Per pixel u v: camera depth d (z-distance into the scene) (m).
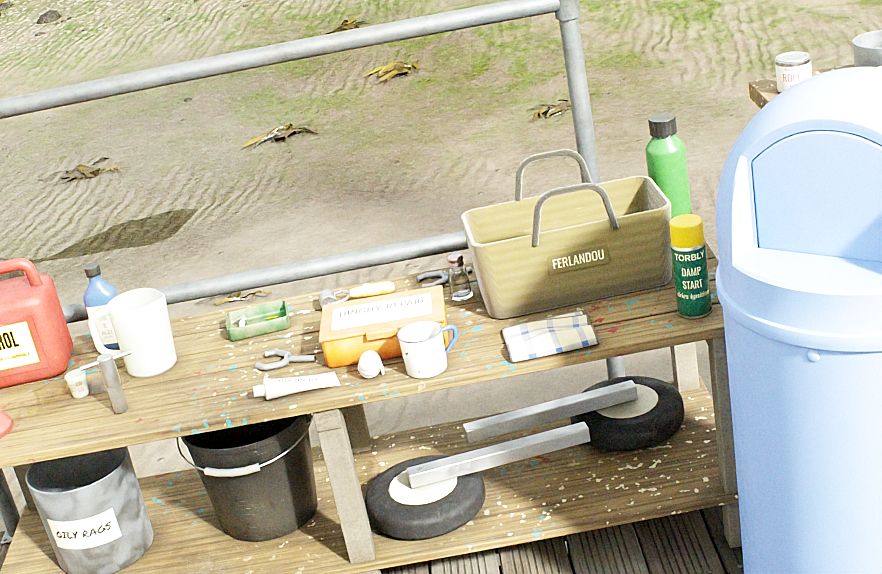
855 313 1.828
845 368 1.872
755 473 2.097
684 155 2.720
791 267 1.917
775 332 1.910
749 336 1.979
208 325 2.810
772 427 2.007
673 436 2.810
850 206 1.874
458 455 2.703
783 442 1.999
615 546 2.724
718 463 2.612
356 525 2.557
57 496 2.598
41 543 2.844
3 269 2.654
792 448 1.989
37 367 2.682
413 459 2.793
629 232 2.540
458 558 2.781
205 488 2.720
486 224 2.700
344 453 2.488
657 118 2.705
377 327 2.503
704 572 2.594
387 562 2.585
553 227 2.718
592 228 2.526
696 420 2.851
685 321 2.459
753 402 2.031
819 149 1.864
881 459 1.921
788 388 1.945
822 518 2.008
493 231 2.707
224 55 2.701
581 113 2.792
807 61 2.639
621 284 2.592
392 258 2.899
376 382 2.450
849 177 1.855
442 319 2.491
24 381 2.694
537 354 2.419
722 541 2.674
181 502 2.905
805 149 1.877
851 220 1.883
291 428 2.630
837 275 1.868
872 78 1.879
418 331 2.475
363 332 2.497
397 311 2.552
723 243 1.984
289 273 2.898
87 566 2.675
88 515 2.623
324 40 2.693
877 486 1.943
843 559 2.022
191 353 2.700
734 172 1.948
